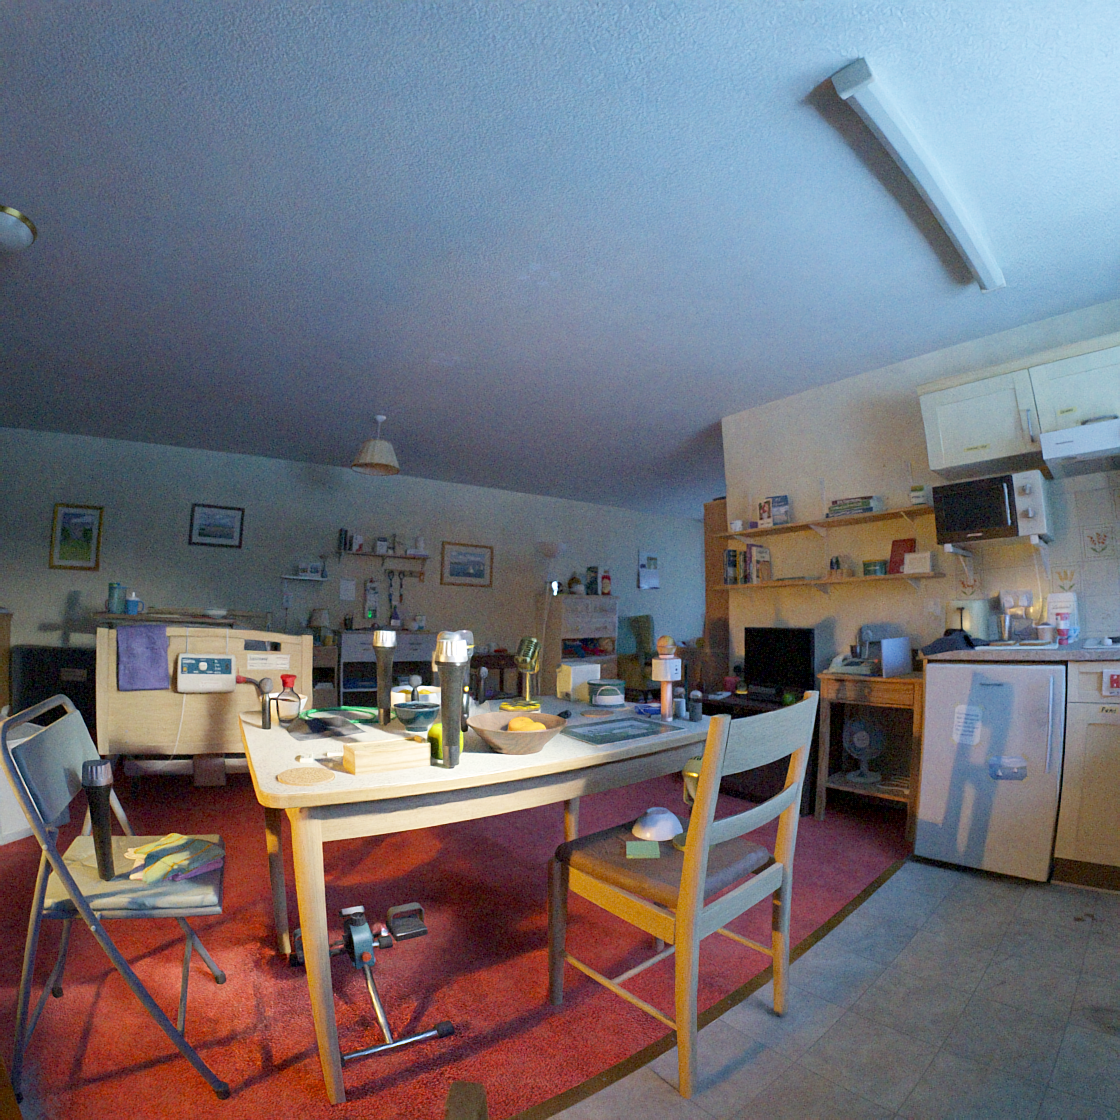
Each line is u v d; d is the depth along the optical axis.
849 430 2.735
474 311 2.259
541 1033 1.013
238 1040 0.862
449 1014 1.069
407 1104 0.765
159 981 0.991
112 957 0.657
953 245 1.529
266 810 1.277
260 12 0.818
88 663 3.325
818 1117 0.680
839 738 2.569
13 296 1.676
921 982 1.021
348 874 1.789
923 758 1.745
